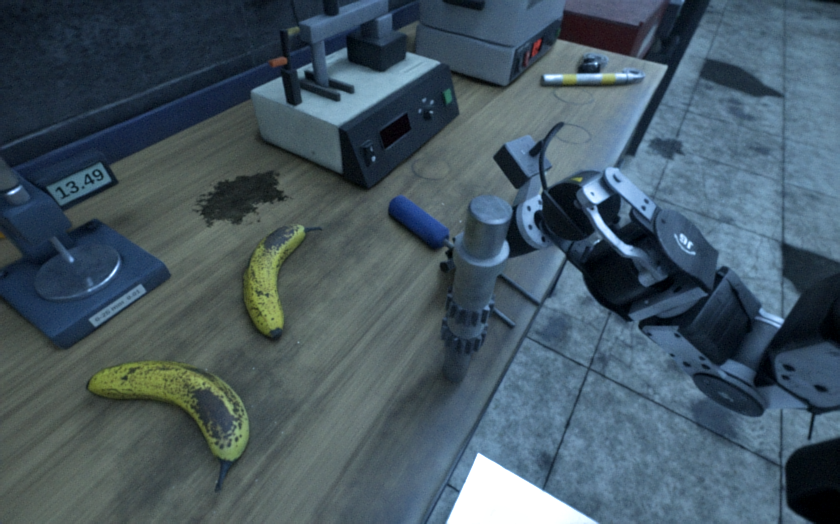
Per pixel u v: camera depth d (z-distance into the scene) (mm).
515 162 395
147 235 561
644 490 1201
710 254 359
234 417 369
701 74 3381
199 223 582
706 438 1314
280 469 368
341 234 580
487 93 910
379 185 662
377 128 638
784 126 2809
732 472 1246
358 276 528
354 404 412
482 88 926
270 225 586
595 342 1543
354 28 1011
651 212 350
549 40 1013
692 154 2504
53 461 365
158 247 547
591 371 1459
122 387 384
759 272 1836
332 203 626
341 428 396
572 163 732
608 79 951
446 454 384
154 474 361
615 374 1455
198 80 756
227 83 782
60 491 349
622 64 1061
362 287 516
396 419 404
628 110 884
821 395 300
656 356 1513
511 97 901
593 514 1152
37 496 346
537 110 865
